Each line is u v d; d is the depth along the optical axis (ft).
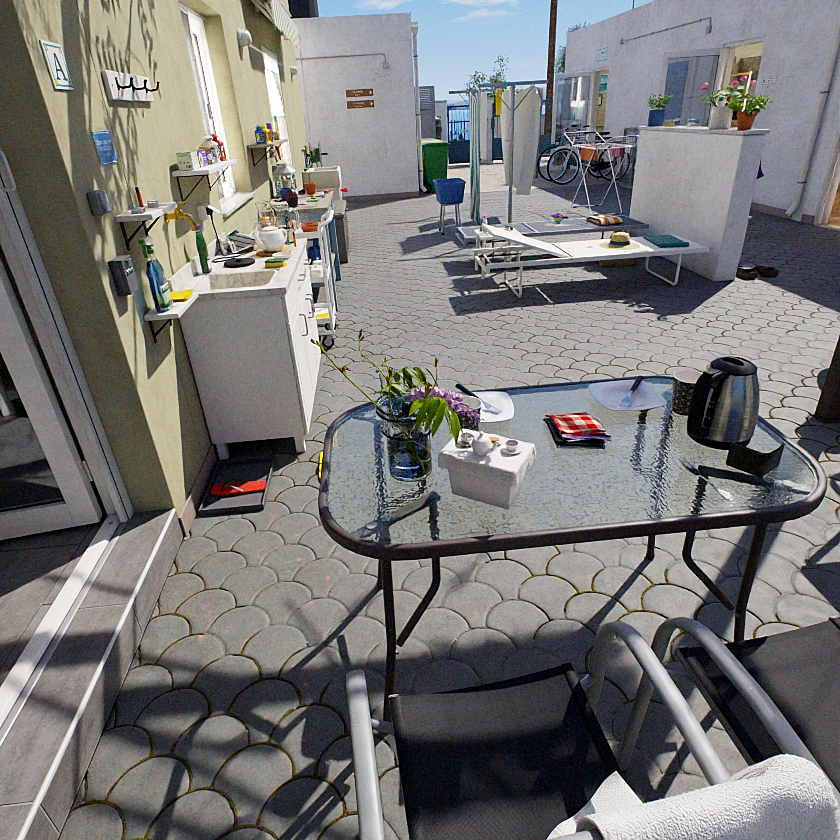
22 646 5.586
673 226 18.589
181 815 4.598
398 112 34.284
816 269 17.242
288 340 8.504
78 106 5.854
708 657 3.899
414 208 32.372
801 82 22.734
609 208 28.799
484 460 4.025
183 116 9.316
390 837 4.377
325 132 34.448
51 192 5.590
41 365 6.274
